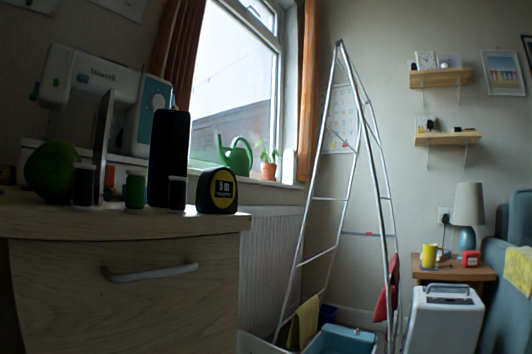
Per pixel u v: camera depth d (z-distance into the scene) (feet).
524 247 1.510
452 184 3.556
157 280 0.903
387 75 4.555
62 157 0.636
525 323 0.916
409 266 3.974
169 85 1.887
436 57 3.803
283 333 4.392
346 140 5.093
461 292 1.937
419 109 4.080
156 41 2.268
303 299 5.368
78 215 0.588
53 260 0.540
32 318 0.428
